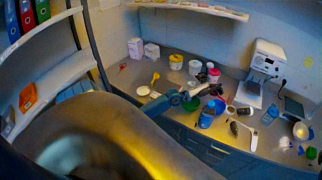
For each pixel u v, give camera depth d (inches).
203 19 37.48
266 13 26.91
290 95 34.76
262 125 29.42
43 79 20.25
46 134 2.78
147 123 5.27
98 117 4.15
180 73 44.18
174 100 27.22
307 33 22.64
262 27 29.81
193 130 29.07
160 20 45.07
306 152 21.10
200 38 42.05
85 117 3.93
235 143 26.09
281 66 23.88
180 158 4.03
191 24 40.48
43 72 21.73
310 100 30.89
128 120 4.69
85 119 3.86
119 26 42.11
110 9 35.27
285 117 29.53
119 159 3.33
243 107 34.05
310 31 21.73
